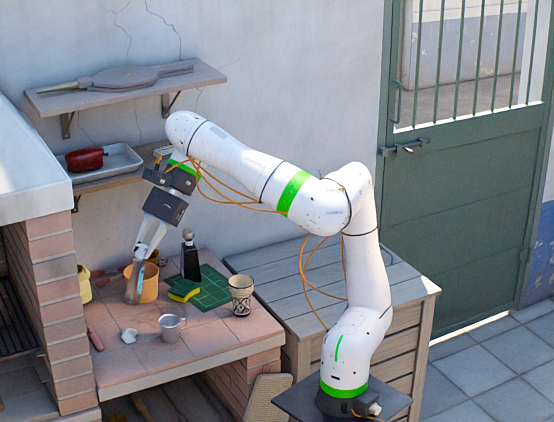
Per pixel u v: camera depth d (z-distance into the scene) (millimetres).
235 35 2636
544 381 3574
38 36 2307
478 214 3621
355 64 2922
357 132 3060
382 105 3064
